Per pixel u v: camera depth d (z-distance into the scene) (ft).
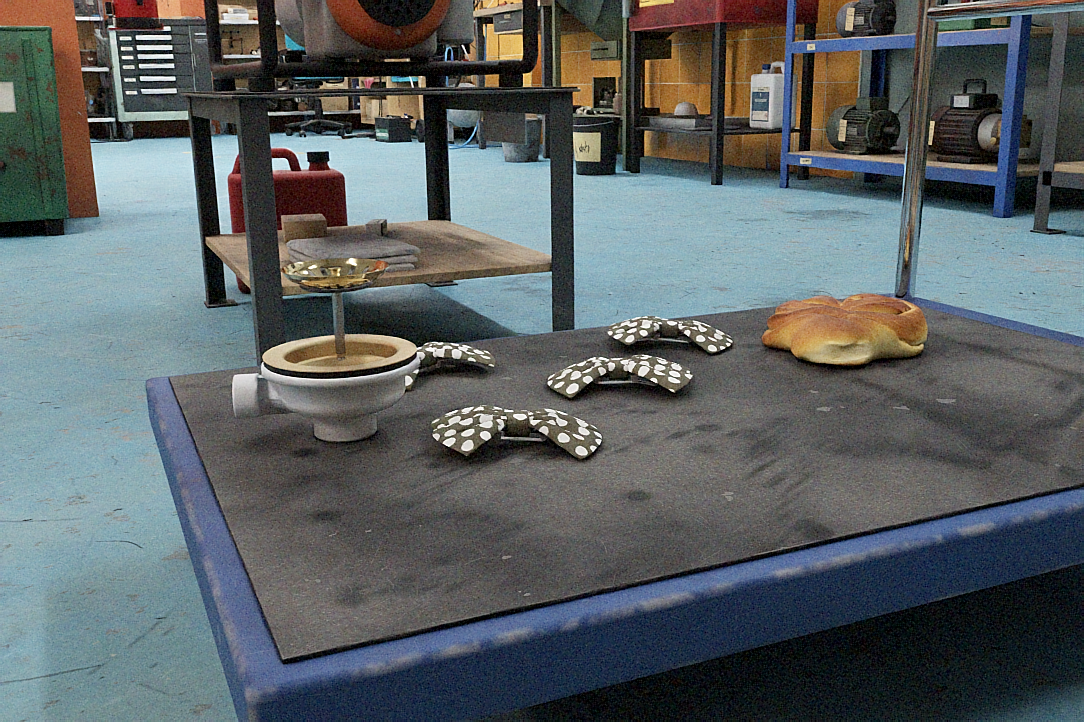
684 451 2.557
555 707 2.507
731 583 1.915
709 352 3.425
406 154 21.876
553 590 1.871
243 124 4.995
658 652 1.873
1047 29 10.503
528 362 3.387
